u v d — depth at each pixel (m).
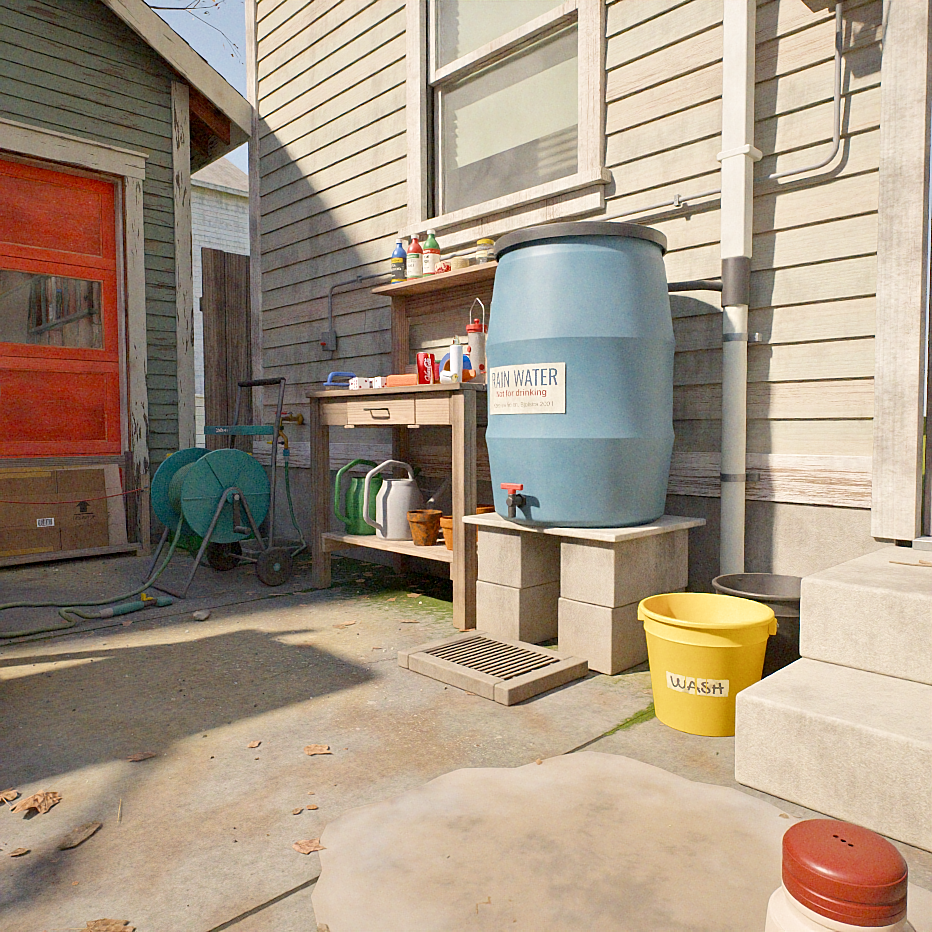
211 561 3.492
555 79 2.980
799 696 1.391
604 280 2.043
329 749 1.583
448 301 3.201
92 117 4.091
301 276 4.172
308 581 3.303
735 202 2.215
